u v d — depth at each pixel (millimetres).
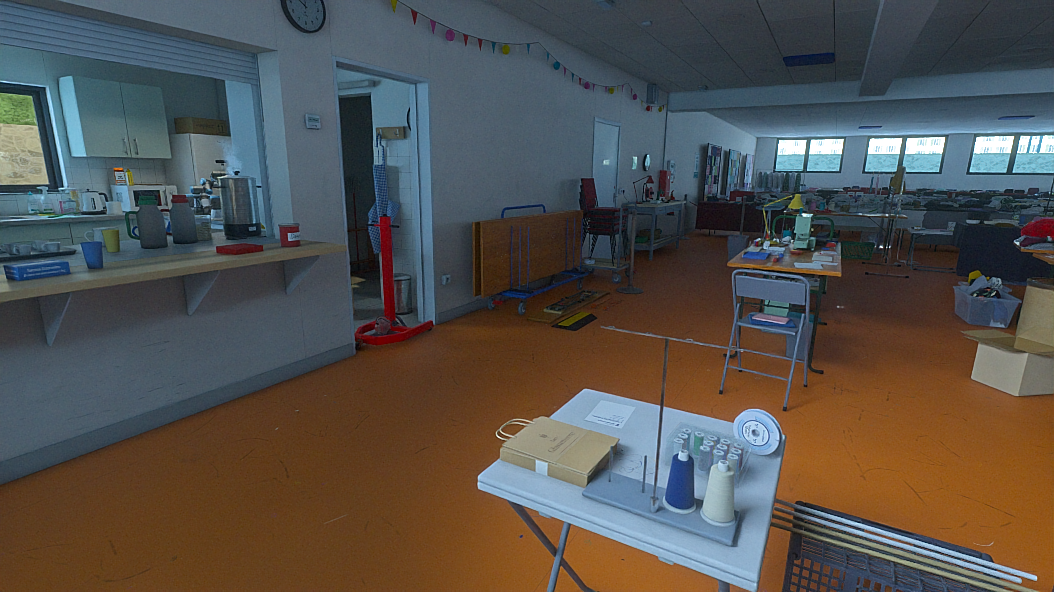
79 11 2376
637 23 5389
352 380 3439
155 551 1879
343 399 3151
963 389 3427
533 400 3173
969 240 6780
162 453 2526
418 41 4085
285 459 2488
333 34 3415
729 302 5707
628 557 1881
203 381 2969
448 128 4526
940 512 2158
